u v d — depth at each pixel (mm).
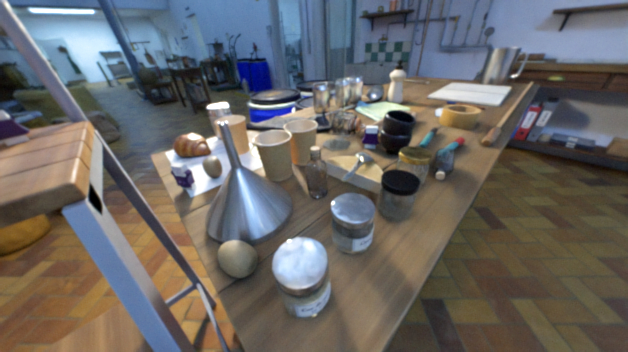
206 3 6188
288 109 1514
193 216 360
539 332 877
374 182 378
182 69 3787
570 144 1769
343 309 222
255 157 535
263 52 5083
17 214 233
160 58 12531
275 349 196
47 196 244
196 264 1251
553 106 1738
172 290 1122
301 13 3716
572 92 1846
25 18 8887
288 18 8457
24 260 1343
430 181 409
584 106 1829
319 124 694
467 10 2127
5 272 1272
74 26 9912
